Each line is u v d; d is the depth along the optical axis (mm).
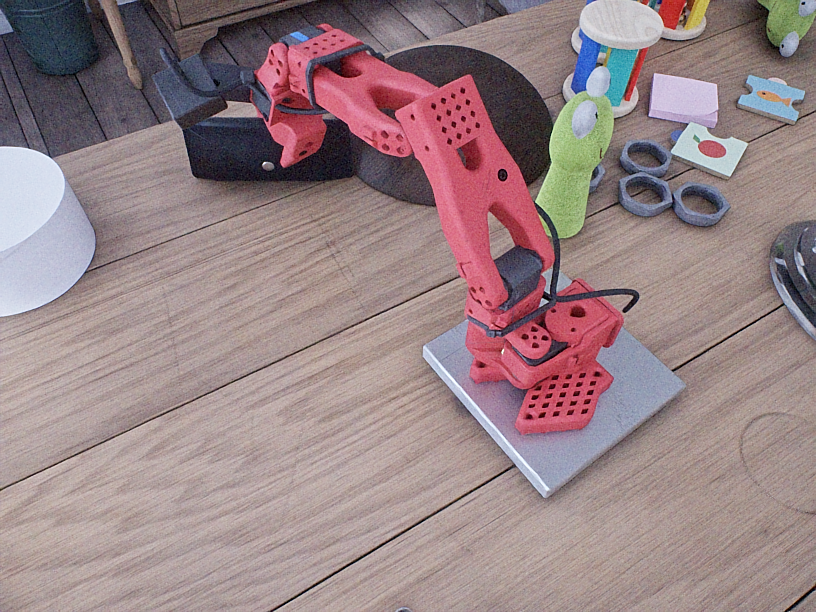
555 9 913
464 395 520
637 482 496
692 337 579
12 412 519
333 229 648
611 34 688
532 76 815
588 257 634
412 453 506
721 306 601
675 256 637
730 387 549
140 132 732
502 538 468
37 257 551
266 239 638
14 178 575
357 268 618
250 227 647
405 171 660
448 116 395
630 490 492
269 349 561
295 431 515
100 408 523
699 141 734
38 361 548
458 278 614
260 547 461
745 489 495
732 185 701
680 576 455
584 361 503
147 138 726
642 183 692
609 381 510
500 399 516
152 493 483
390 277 613
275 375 546
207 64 514
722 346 574
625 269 626
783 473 503
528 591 447
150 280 604
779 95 791
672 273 624
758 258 638
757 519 481
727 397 543
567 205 614
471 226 407
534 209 433
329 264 620
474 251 410
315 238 640
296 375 546
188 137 642
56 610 433
